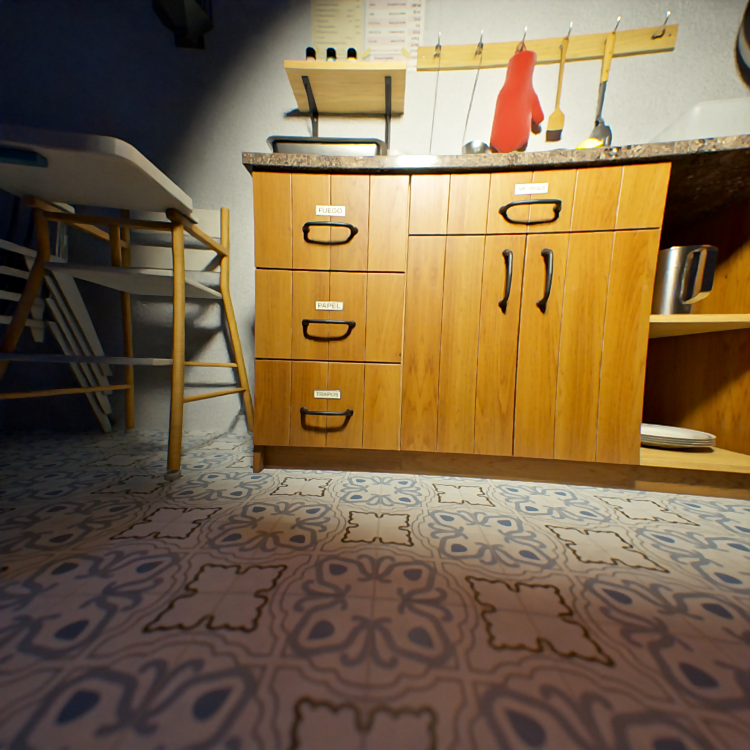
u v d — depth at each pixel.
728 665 0.434
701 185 1.019
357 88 1.365
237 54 1.501
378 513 0.747
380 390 0.948
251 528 0.675
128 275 1.076
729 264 1.128
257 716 0.340
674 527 0.776
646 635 0.463
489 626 0.451
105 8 1.518
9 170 0.925
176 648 0.413
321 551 0.597
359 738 0.324
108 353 1.582
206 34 1.503
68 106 1.541
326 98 1.417
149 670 0.389
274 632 0.430
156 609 0.472
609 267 0.908
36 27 1.533
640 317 0.909
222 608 0.470
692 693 0.394
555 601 0.506
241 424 1.570
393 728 0.332
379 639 0.422
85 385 1.448
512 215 0.912
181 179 1.533
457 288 0.926
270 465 1.032
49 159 0.854
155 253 1.370
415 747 0.319
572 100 1.449
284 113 1.501
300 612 0.461
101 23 1.521
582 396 0.924
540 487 0.961
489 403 0.936
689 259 1.029
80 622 0.458
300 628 0.436
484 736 0.331
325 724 0.334
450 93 1.468
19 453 1.204
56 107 1.544
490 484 0.961
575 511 0.817
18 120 1.553
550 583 0.545
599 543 0.678
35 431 1.539
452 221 0.919
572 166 0.903
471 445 0.943
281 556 0.582
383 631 0.434
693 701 0.385
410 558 0.585
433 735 0.328
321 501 0.803
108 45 1.523
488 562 0.586
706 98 1.430
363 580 0.525
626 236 0.903
